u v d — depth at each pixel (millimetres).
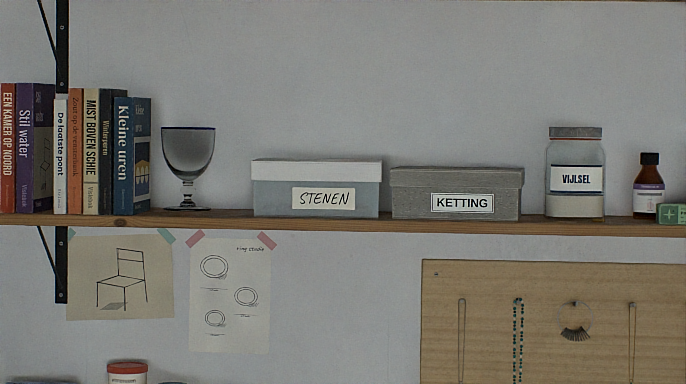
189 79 2710
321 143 2698
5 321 2758
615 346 2658
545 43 2659
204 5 2702
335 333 2712
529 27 2660
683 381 2652
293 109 2699
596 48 2652
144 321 2738
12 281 2753
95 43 2721
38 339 2754
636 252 2664
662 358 2653
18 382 2684
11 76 2735
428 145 2683
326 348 2714
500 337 2673
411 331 2701
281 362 2722
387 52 2681
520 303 2613
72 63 2726
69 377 2753
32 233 2746
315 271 2709
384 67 2683
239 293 2721
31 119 2515
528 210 2675
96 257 2738
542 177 2670
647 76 2648
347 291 2707
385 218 2510
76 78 2726
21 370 2760
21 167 2520
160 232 2725
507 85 2667
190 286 2727
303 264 2710
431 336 2683
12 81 2736
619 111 2654
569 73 2658
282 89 2698
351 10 2682
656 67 2646
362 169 2498
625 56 2649
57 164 2513
